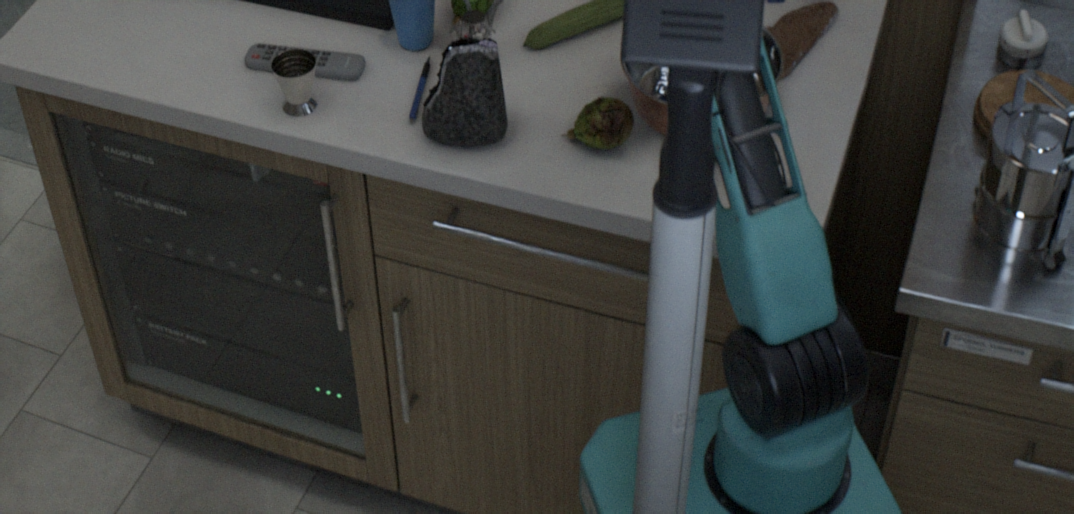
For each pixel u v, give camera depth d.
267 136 2.176
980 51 2.069
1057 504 1.860
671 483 1.414
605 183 1.987
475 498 2.494
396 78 2.215
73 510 2.799
